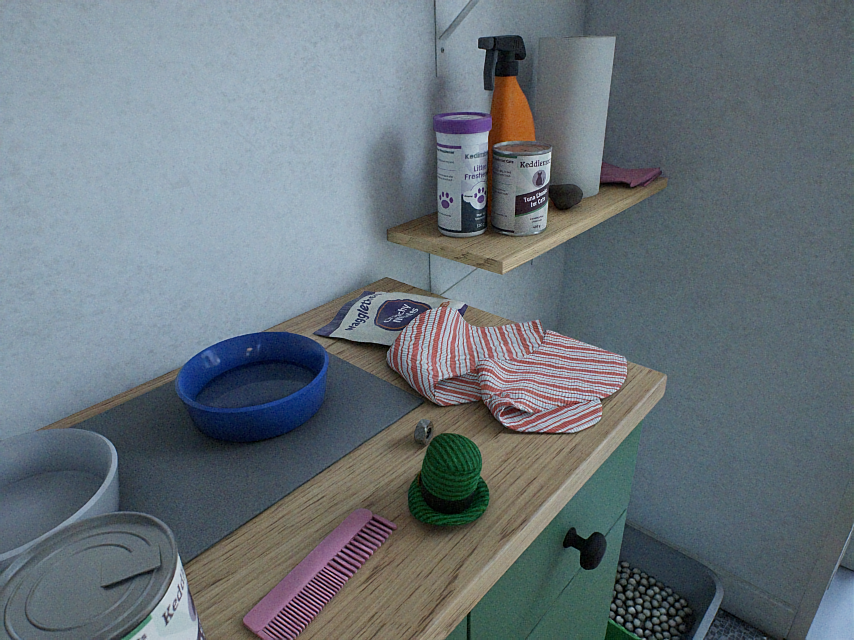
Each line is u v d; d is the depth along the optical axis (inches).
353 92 27.74
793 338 39.31
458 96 33.40
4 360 19.95
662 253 43.29
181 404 21.62
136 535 10.87
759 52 34.79
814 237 36.35
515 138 31.43
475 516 16.10
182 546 15.73
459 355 23.92
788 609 46.40
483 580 15.03
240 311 26.53
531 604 19.84
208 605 14.24
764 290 39.44
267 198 25.88
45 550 10.64
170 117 21.75
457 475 15.59
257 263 26.47
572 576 22.51
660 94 39.37
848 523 41.27
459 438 16.26
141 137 21.19
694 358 44.60
